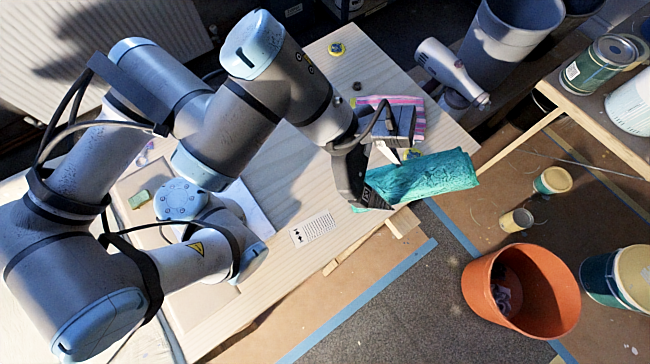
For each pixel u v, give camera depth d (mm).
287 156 767
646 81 672
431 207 1496
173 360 590
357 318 1304
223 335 611
